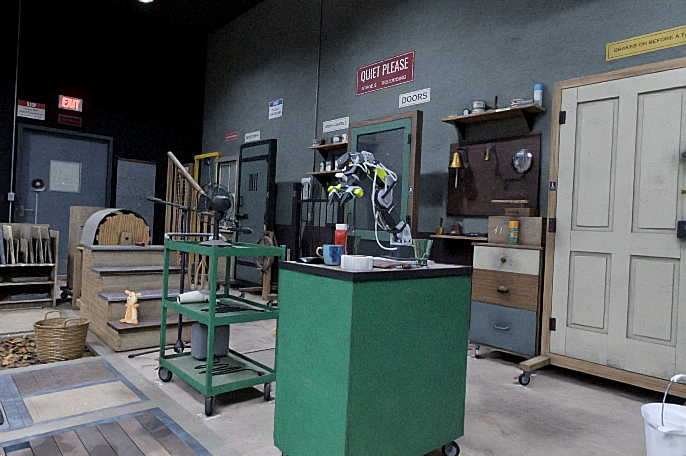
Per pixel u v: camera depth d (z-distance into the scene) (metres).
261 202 6.095
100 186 7.620
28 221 6.968
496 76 4.157
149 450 1.970
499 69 4.137
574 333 3.096
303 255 6.198
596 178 3.033
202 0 7.315
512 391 2.919
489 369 3.364
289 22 6.653
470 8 4.386
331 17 5.942
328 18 5.987
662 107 2.775
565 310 3.144
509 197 3.998
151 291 3.945
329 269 1.622
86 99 7.361
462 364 1.998
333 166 5.807
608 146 2.987
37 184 6.361
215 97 8.336
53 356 3.118
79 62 7.278
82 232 4.690
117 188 7.566
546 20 3.832
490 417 2.493
